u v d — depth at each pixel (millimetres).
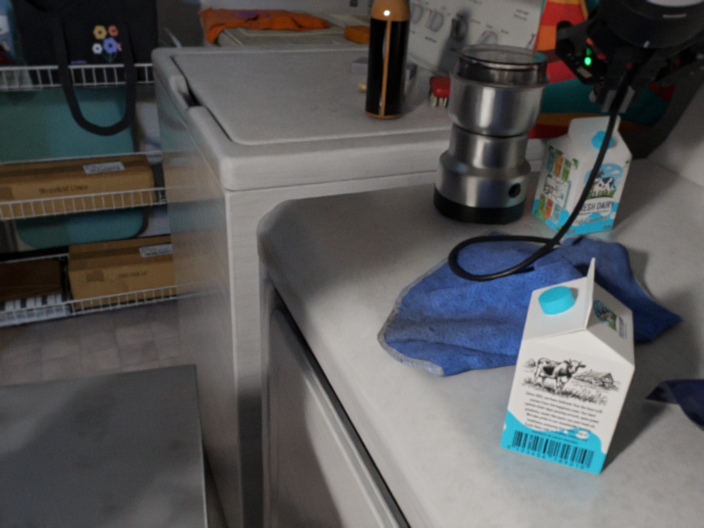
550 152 685
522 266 552
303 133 987
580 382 374
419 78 1319
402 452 440
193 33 2112
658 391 440
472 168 672
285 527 808
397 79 1035
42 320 2065
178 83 1212
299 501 717
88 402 522
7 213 1757
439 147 992
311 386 608
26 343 1964
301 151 919
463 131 669
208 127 982
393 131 1026
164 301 2199
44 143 2029
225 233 940
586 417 384
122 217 2244
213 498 1513
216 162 907
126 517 432
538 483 393
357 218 695
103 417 509
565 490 390
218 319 1122
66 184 1782
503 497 385
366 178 971
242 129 984
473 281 582
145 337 2022
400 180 994
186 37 2110
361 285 577
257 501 1213
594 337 359
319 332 565
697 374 495
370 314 540
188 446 488
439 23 1431
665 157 895
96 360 1914
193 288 1371
